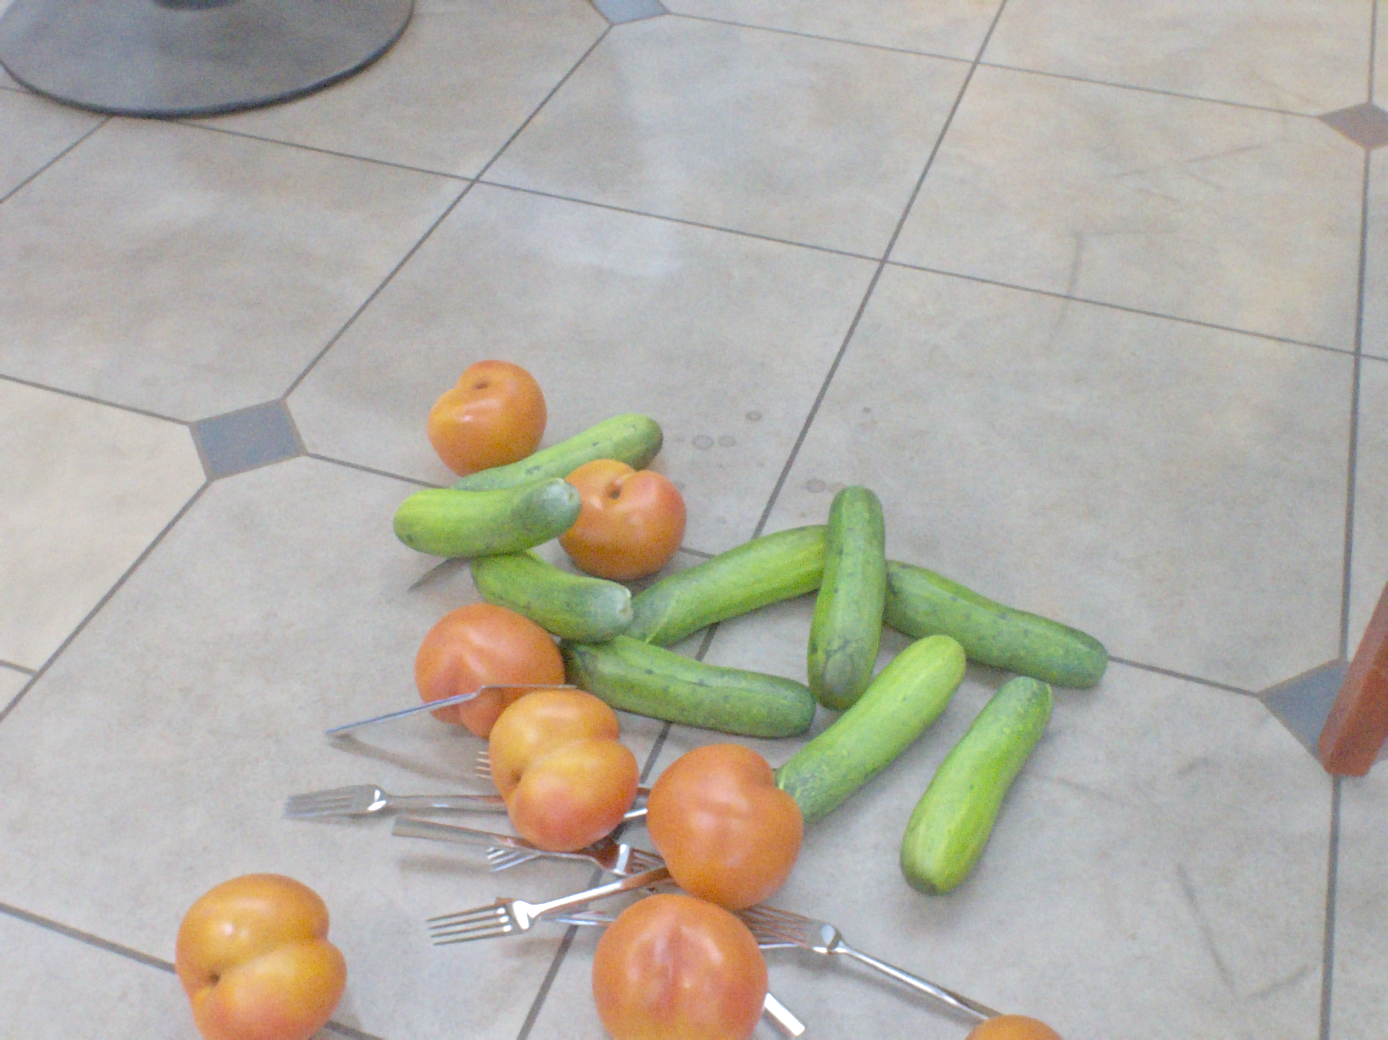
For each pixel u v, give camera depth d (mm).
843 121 1491
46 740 923
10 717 936
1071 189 1398
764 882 797
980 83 1550
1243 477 1103
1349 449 1127
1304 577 1028
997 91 1537
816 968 811
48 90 1496
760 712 901
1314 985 804
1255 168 1426
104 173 1415
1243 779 903
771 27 1644
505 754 825
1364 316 1251
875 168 1425
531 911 798
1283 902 841
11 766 909
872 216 1363
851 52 1600
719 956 735
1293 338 1228
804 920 818
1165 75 1563
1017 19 1659
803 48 1607
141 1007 793
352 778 903
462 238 1335
